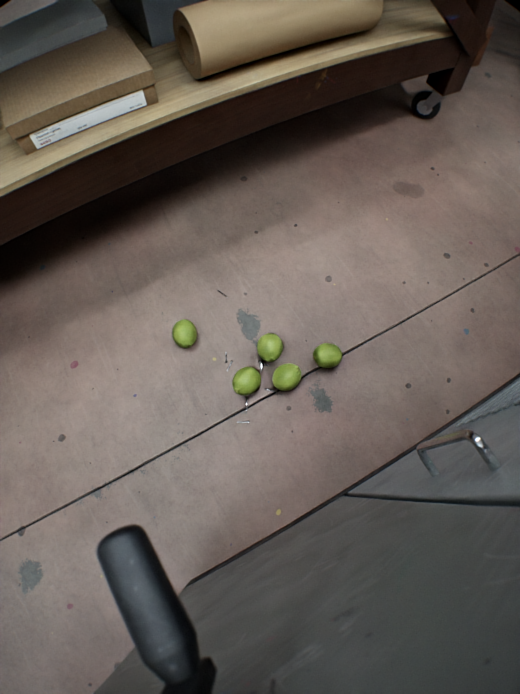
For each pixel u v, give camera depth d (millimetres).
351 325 930
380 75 875
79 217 1072
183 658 138
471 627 122
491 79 1305
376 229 1033
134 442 837
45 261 1019
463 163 1127
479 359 891
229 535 765
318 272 986
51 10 794
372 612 182
